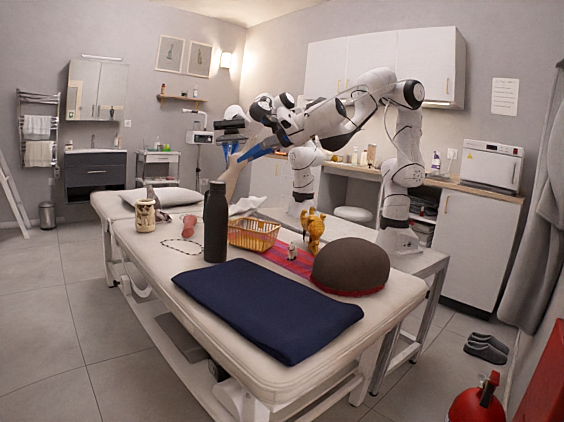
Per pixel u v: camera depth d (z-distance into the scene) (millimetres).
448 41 1810
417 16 2224
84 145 2877
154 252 924
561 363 464
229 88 4054
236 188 4400
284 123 854
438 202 2182
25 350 1049
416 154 1124
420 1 2170
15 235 2289
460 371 1262
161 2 2952
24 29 2182
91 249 2317
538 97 1654
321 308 657
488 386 598
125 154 2881
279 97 1577
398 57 2130
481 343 1404
